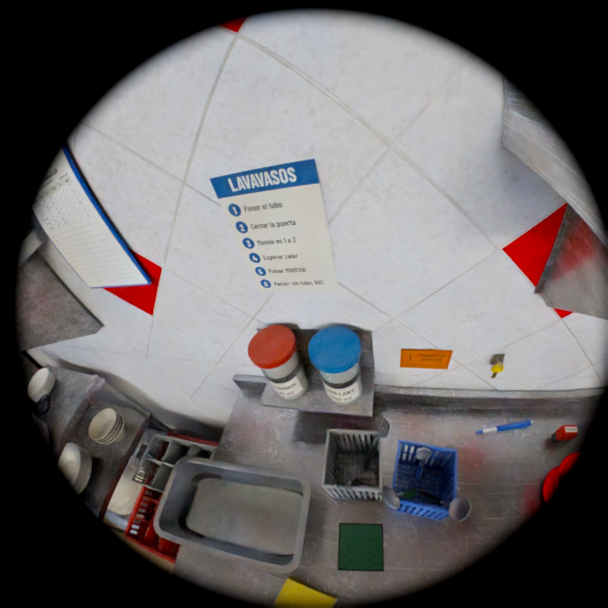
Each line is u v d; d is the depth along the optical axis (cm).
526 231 30.9
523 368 50.1
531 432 53.5
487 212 30.5
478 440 55.6
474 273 37.1
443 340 48.7
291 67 23.8
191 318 60.0
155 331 68.3
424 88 23.0
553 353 45.3
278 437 66.1
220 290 50.9
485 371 53.1
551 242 30.9
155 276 51.7
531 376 51.5
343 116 26.4
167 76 25.5
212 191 35.8
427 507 38.9
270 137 29.4
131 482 121.8
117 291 58.5
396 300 43.9
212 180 34.3
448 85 22.3
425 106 24.2
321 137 28.4
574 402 51.8
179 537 44.3
